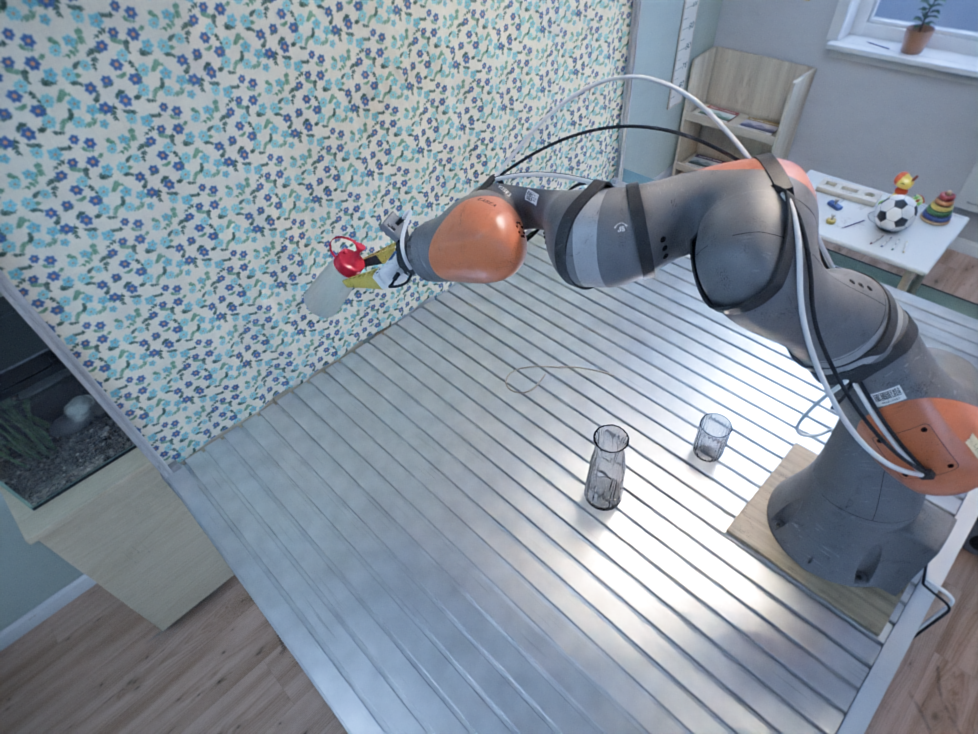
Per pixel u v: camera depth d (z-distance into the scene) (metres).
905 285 2.458
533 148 1.711
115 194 1.002
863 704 0.958
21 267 0.962
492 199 0.868
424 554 1.188
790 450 1.276
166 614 1.919
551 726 0.970
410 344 1.590
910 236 2.499
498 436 1.362
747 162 0.736
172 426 1.309
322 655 1.056
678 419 1.364
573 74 1.680
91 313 1.074
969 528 1.149
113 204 1.007
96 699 1.894
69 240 0.992
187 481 1.330
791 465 1.250
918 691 1.770
